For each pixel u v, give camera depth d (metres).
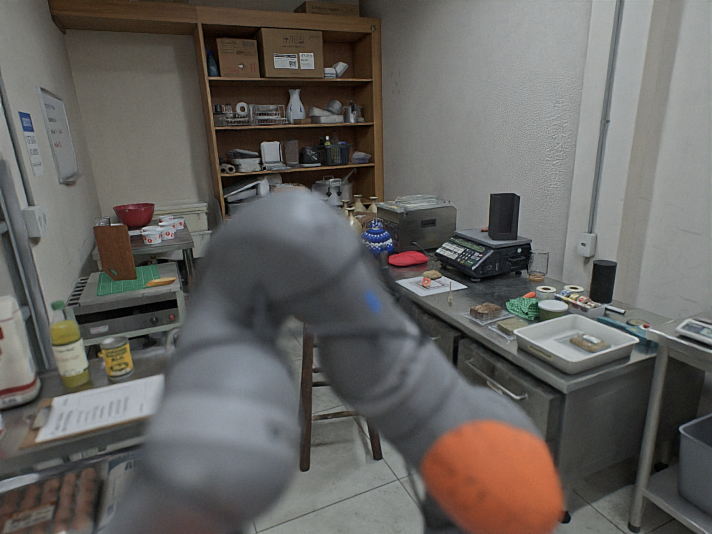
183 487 0.331
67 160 2.790
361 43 4.313
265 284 0.454
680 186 1.971
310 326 0.493
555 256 2.656
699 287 1.963
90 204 3.472
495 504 0.521
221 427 0.353
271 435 0.371
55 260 2.141
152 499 0.332
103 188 3.963
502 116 2.881
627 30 1.984
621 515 1.841
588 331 1.856
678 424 1.904
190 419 0.356
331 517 1.880
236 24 3.635
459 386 0.556
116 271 2.392
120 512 0.337
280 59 3.790
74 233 2.685
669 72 1.946
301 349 3.353
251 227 0.444
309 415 2.091
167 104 3.997
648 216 2.118
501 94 2.861
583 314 2.030
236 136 4.282
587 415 1.631
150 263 3.251
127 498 0.340
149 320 2.271
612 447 1.749
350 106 4.353
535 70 2.590
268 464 0.360
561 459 1.635
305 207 0.452
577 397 1.581
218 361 0.392
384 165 4.460
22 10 2.355
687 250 1.984
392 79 4.070
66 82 3.333
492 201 2.583
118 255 2.368
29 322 1.807
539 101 2.596
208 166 4.263
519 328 1.800
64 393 1.310
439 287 2.490
